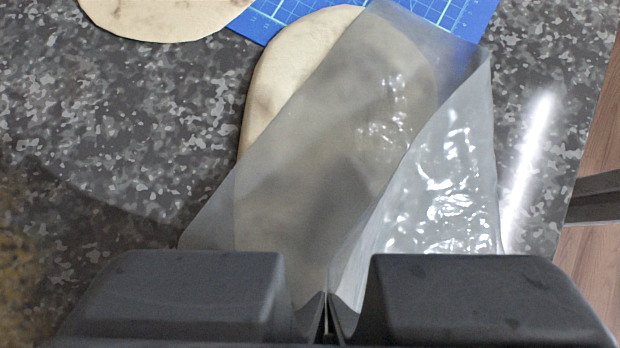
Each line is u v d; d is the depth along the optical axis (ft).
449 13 0.798
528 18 0.807
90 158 0.744
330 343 0.297
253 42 0.793
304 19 0.778
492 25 0.804
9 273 0.700
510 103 0.770
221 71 0.780
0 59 0.784
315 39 0.759
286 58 0.751
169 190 0.732
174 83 0.775
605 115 3.733
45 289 0.695
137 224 0.719
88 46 0.790
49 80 0.775
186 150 0.748
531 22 0.806
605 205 0.928
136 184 0.734
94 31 0.797
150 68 0.781
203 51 0.789
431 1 0.803
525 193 0.734
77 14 0.805
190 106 0.765
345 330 0.267
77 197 0.728
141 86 0.773
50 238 0.713
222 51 0.789
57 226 0.718
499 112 0.766
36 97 0.768
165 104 0.766
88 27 0.799
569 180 0.739
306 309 0.346
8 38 0.793
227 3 0.786
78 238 0.713
